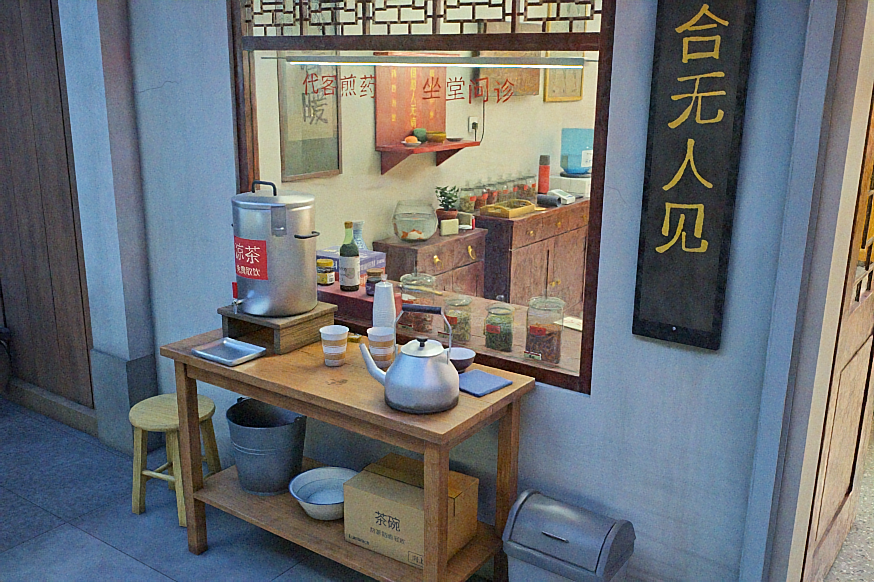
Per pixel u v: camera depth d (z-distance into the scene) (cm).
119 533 309.4
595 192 234.0
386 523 250.2
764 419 208.0
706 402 226.2
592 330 243.8
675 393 230.8
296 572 287.2
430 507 226.1
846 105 191.6
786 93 198.3
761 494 212.5
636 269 229.7
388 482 257.1
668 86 211.5
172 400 325.1
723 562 233.3
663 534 242.3
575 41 228.0
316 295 284.0
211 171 321.8
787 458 216.7
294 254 269.7
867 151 217.5
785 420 213.9
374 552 255.5
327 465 310.4
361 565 248.7
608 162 227.8
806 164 189.9
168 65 323.1
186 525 313.4
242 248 269.4
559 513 233.9
